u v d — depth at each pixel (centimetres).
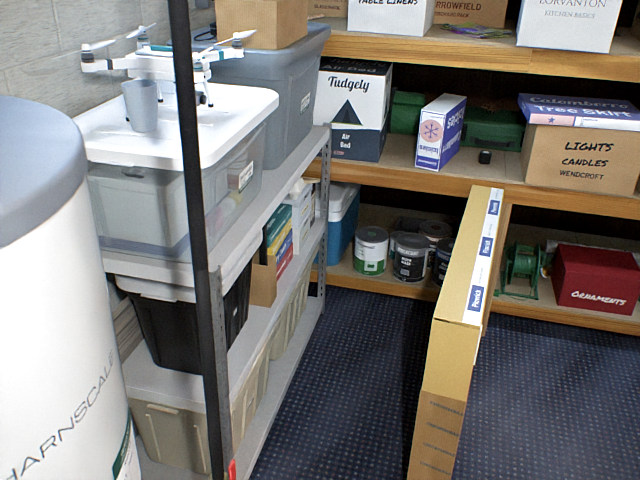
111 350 70.0
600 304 259.1
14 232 48.4
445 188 244.1
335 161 250.7
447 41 216.7
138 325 180.3
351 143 245.8
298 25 191.6
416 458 182.6
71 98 150.0
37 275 52.2
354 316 284.6
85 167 61.3
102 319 66.5
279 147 194.7
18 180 51.6
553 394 241.7
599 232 367.2
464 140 266.0
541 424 227.0
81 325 60.4
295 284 221.2
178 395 163.8
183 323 159.4
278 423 223.3
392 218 379.7
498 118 265.9
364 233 277.9
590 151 221.1
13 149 57.5
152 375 170.5
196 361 166.0
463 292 167.4
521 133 259.5
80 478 64.2
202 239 74.7
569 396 241.0
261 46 176.0
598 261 262.2
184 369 170.3
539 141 223.7
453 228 316.0
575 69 210.4
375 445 215.4
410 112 269.2
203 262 76.3
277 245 208.2
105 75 162.7
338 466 206.7
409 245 269.0
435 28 236.0
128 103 134.3
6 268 48.7
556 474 206.6
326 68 237.7
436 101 243.5
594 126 216.5
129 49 172.3
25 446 55.3
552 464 210.4
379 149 248.2
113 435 71.0
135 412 183.0
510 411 232.5
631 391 244.7
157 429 184.9
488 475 205.3
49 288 54.1
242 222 164.3
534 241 358.3
